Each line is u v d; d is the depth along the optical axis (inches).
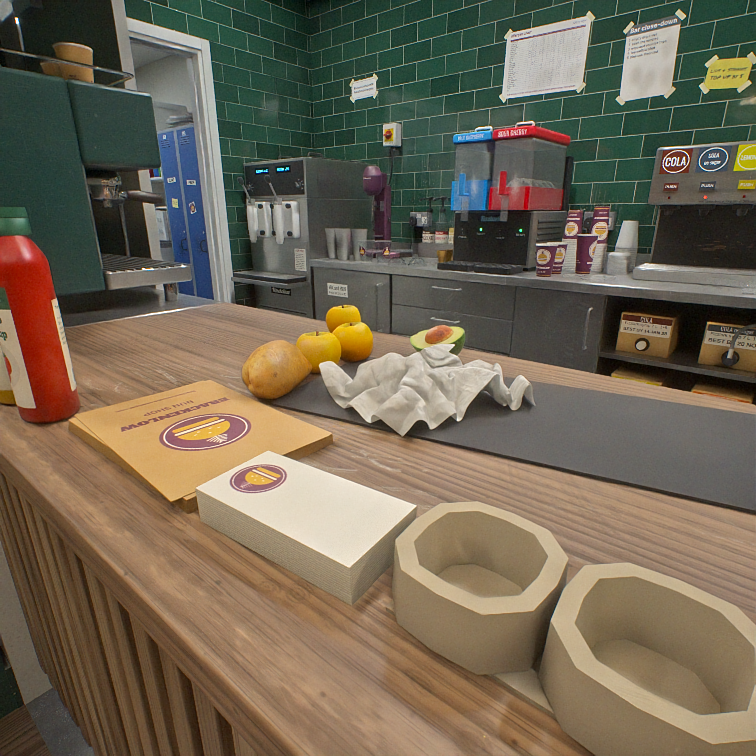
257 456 17.77
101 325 44.30
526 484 18.32
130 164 48.76
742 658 9.63
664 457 19.94
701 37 79.27
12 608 45.02
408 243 125.78
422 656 11.26
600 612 11.35
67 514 16.62
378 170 112.56
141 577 13.73
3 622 44.68
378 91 120.59
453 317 92.22
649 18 82.92
